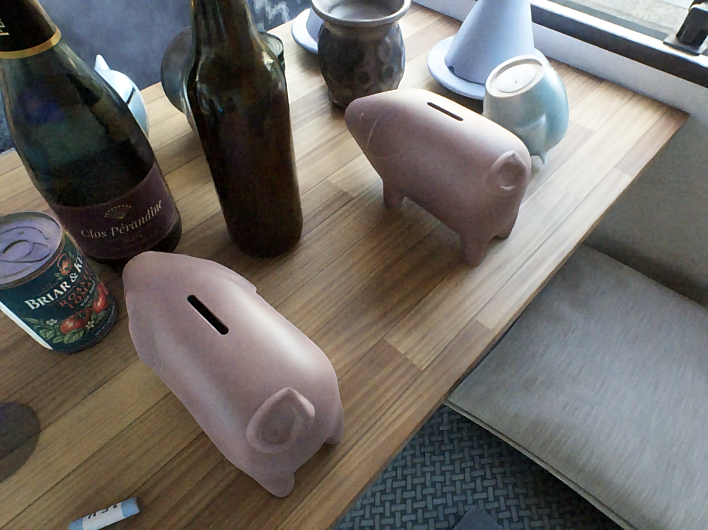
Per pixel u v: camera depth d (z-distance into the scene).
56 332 0.358
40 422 0.352
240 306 0.283
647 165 0.539
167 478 0.328
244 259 0.445
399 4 0.519
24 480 0.328
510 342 0.622
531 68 0.471
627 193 0.704
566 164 0.524
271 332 0.273
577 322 0.624
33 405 0.360
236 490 0.323
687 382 0.573
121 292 0.423
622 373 0.579
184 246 0.455
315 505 0.318
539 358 0.584
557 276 0.709
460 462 0.596
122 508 0.308
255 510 0.316
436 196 0.402
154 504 0.318
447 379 0.372
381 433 0.346
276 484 0.294
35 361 0.382
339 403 0.308
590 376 0.574
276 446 0.252
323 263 0.442
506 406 0.559
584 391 0.562
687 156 0.615
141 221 0.394
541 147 0.490
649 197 0.683
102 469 0.332
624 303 0.653
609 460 0.517
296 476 0.329
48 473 0.331
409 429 0.348
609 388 0.565
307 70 0.642
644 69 0.591
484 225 0.397
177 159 0.532
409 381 0.371
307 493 0.322
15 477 0.329
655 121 0.570
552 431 0.538
